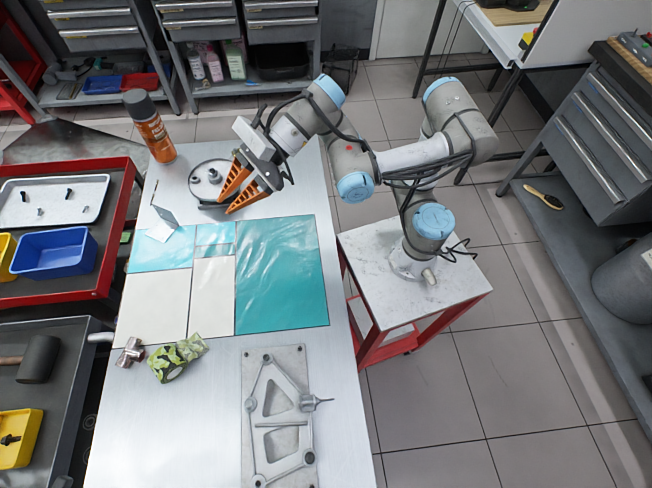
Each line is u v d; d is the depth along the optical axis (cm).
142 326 69.2
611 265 143.6
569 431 137.4
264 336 68.3
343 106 246.0
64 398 69.8
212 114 240.9
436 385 146.4
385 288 85.1
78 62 245.3
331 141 60.2
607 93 124.7
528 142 226.6
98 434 59.1
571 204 177.6
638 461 132.0
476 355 153.2
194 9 182.8
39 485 62.1
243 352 65.6
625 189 123.9
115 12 177.7
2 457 64.1
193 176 83.0
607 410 141.4
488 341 156.5
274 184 56.5
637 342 139.7
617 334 141.4
